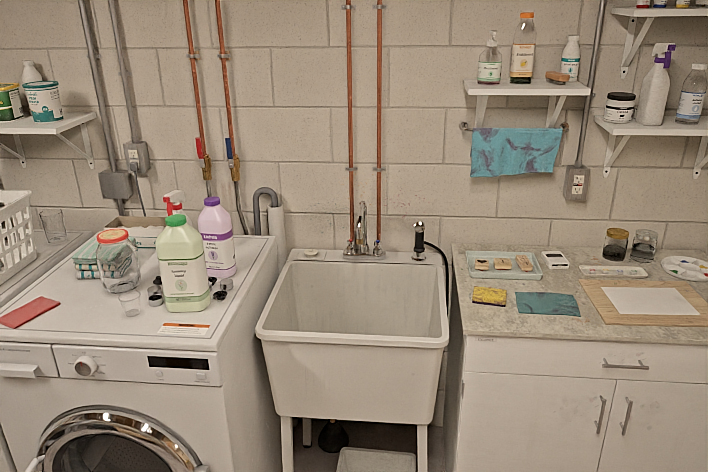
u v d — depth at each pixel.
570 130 1.927
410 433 2.476
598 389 1.650
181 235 1.492
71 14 1.941
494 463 1.805
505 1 1.785
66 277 1.780
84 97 2.058
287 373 1.745
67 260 1.890
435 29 1.840
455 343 1.976
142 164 2.084
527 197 2.039
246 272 1.792
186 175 2.142
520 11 1.792
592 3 1.762
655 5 1.651
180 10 1.899
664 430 1.685
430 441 2.431
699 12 1.565
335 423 2.378
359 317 2.153
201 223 1.691
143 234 1.950
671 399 1.638
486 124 1.948
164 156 2.120
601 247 2.088
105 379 1.512
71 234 2.093
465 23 1.823
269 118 2.018
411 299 2.104
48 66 2.025
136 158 2.076
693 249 2.054
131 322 1.534
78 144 2.136
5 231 1.906
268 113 2.011
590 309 1.689
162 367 1.473
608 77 1.845
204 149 2.060
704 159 1.875
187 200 2.185
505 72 1.872
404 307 2.119
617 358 1.600
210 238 1.705
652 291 1.762
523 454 1.778
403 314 2.129
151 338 1.462
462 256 2.031
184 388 1.503
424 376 1.695
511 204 2.056
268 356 1.722
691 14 1.569
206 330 1.492
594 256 2.014
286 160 2.076
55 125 1.881
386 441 2.435
